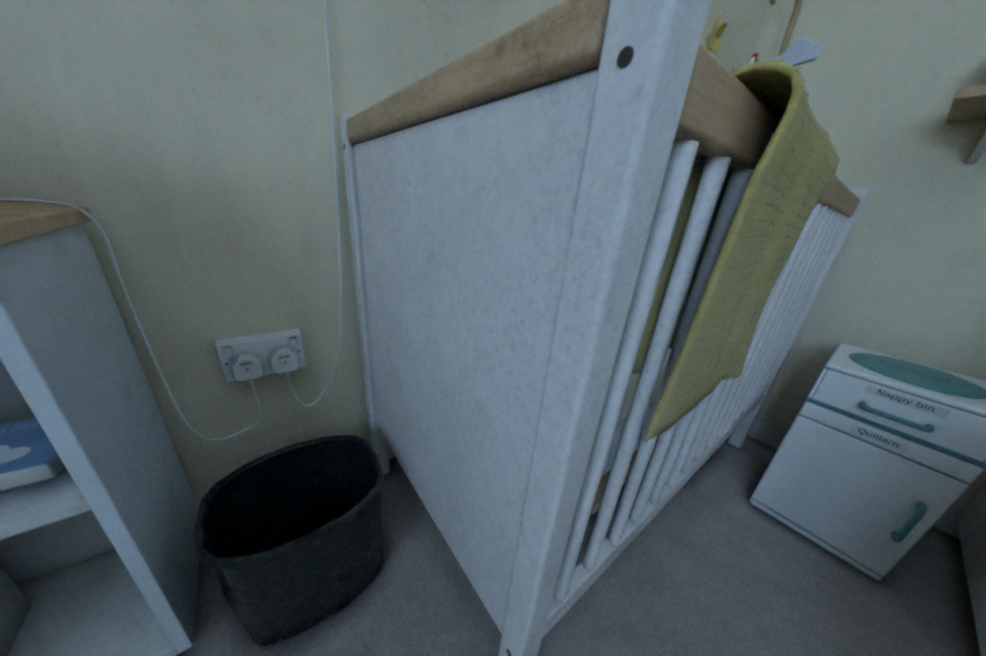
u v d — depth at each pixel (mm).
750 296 416
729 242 272
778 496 912
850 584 773
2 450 387
